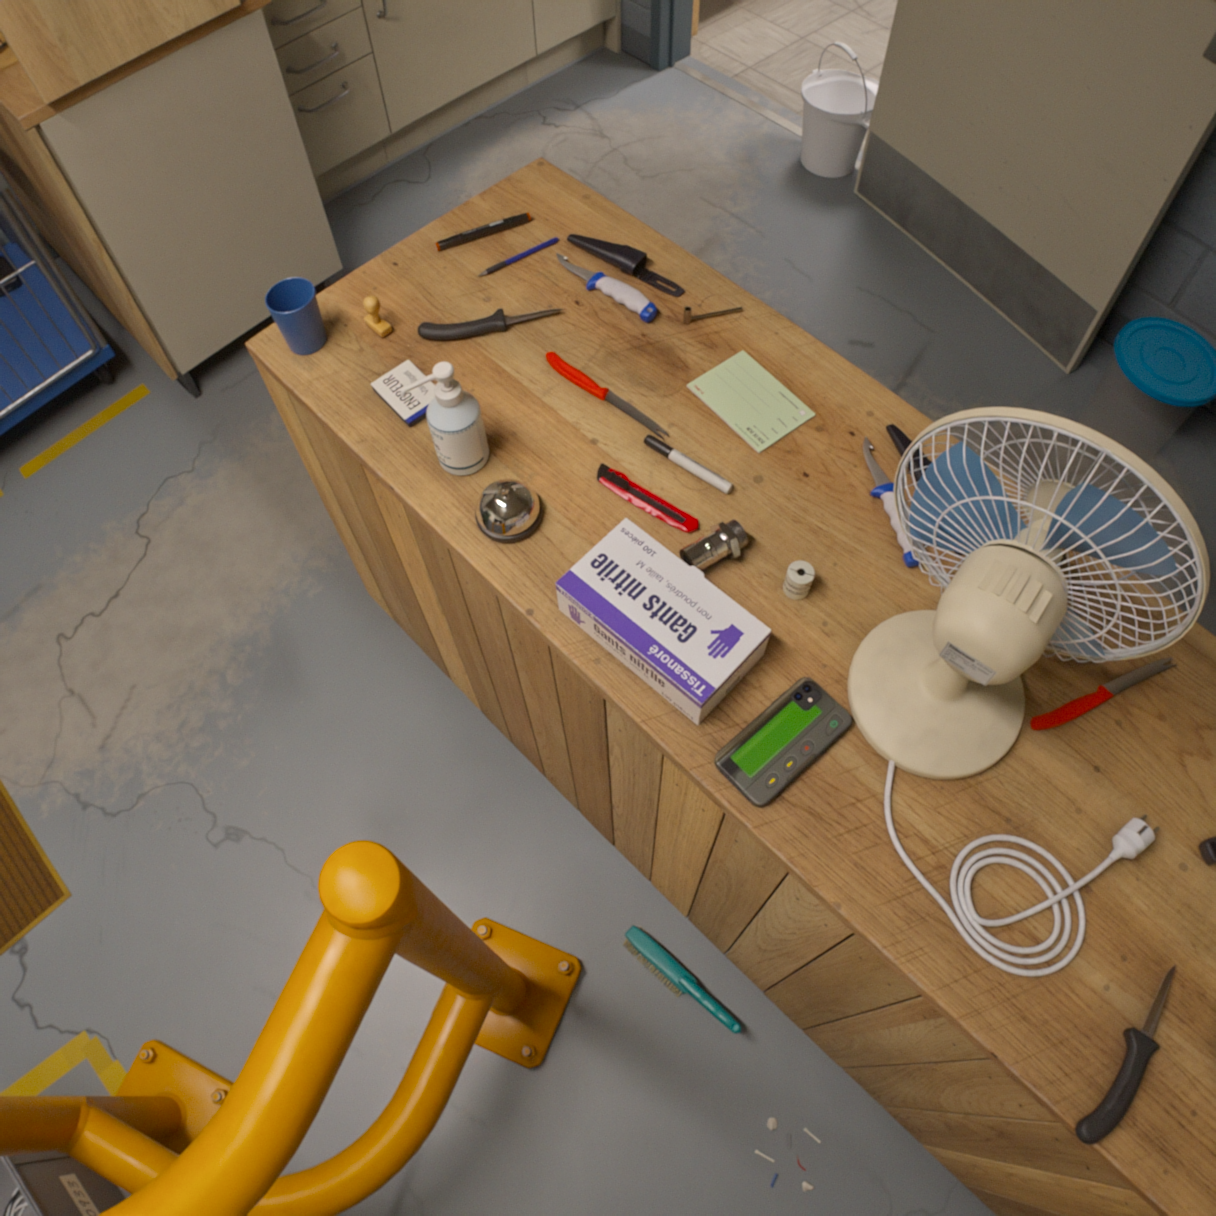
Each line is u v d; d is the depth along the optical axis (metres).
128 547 2.242
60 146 1.742
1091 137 2.006
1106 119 1.948
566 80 3.105
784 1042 1.723
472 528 1.193
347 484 1.451
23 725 2.024
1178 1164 0.845
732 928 1.476
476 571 1.174
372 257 2.696
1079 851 0.995
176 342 2.286
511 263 1.414
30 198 2.305
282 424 2.410
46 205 2.134
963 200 2.448
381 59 2.529
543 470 1.233
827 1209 1.584
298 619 2.146
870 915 0.969
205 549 2.236
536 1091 1.686
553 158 2.898
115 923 1.822
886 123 2.526
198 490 2.317
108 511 2.293
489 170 2.875
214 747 2.002
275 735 2.015
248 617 2.149
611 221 1.456
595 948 1.810
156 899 1.847
